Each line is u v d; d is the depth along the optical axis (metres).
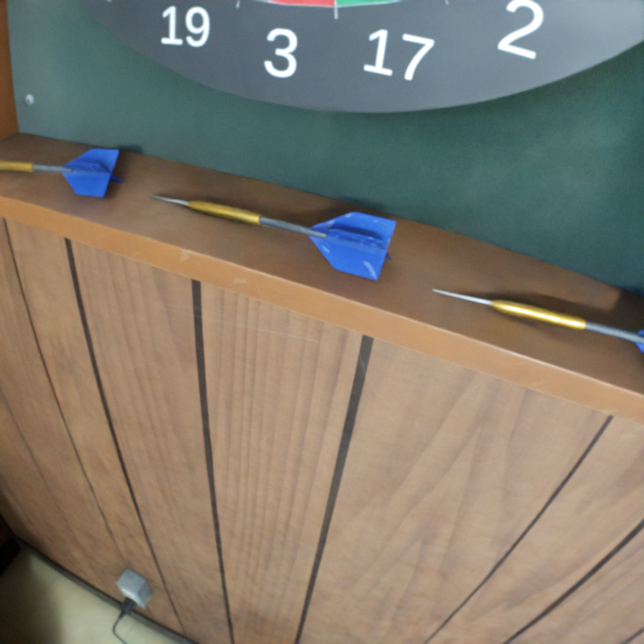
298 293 0.259
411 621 0.682
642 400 0.219
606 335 0.251
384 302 0.252
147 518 0.793
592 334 0.250
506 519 0.472
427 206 0.312
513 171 0.279
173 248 0.273
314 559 0.657
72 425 0.700
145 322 0.495
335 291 0.254
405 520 0.529
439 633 0.680
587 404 0.233
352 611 0.726
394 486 0.501
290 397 0.478
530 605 0.555
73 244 0.471
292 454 0.529
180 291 0.452
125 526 0.864
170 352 0.507
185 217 0.296
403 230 0.309
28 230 0.487
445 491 0.478
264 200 0.321
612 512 0.417
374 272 0.262
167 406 0.566
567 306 0.267
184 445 0.601
